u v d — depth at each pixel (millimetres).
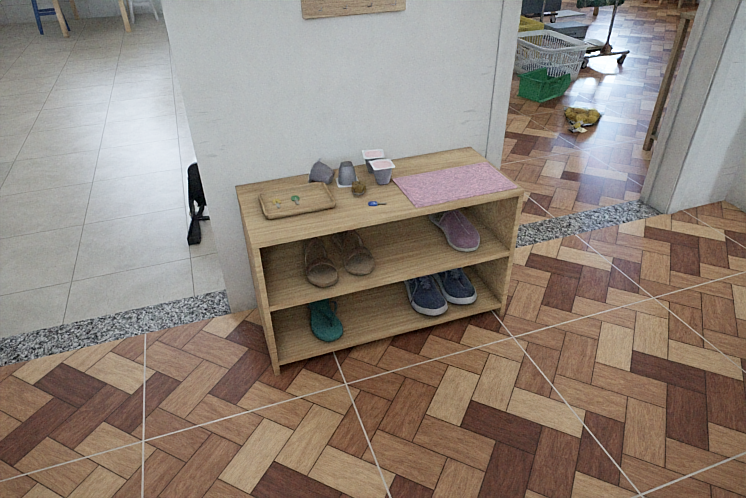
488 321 1813
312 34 1451
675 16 5863
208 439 1443
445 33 1577
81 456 1406
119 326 1826
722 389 1552
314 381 1606
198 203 2460
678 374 1602
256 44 1417
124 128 3369
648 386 1566
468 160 1727
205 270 2088
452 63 1637
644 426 1451
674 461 1362
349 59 1523
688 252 2128
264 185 1607
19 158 3013
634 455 1378
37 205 2551
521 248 2173
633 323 1791
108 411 1527
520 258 2115
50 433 1468
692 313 1827
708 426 1447
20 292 1993
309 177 1598
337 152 1669
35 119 3535
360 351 1706
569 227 2300
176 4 1305
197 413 1515
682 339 1724
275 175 1641
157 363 1679
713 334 1741
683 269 2035
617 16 5920
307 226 1407
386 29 1512
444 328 1788
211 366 1664
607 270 2039
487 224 1781
